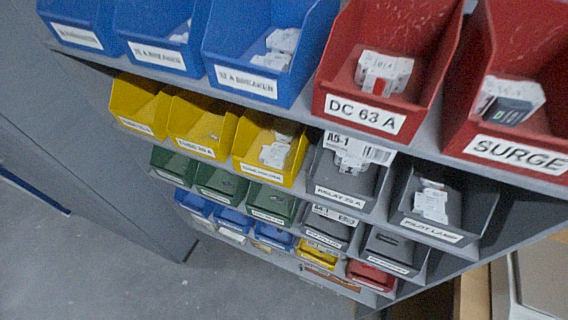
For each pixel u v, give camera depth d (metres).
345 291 1.135
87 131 0.780
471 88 0.314
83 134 0.771
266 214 0.757
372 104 0.334
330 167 0.634
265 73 0.369
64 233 1.743
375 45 0.505
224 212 1.096
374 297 1.121
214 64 0.397
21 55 0.584
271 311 1.459
